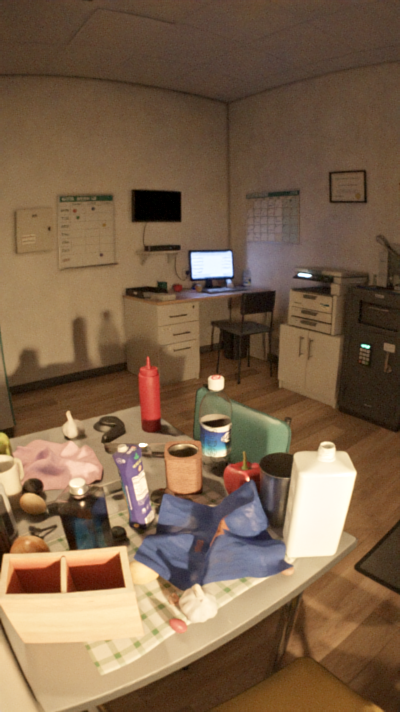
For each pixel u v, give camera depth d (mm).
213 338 4439
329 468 557
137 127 3241
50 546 620
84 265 3329
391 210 2642
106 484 769
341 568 1391
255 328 3455
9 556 452
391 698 748
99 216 3285
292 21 1828
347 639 1036
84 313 3459
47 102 2661
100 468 863
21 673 374
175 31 2054
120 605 419
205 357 4240
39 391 3300
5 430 2426
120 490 794
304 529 583
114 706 803
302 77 2845
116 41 2118
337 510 568
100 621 421
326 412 2871
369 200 2776
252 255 3999
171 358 3368
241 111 3608
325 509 569
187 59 2572
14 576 445
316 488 558
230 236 4206
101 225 3321
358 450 2313
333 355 2823
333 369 2846
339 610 1175
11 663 349
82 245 3267
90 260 3351
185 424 2731
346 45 2062
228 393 3268
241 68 2755
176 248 3593
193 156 3689
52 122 2758
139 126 3249
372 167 2661
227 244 4235
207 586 551
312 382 3038
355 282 2836
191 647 434
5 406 2395
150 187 3514
